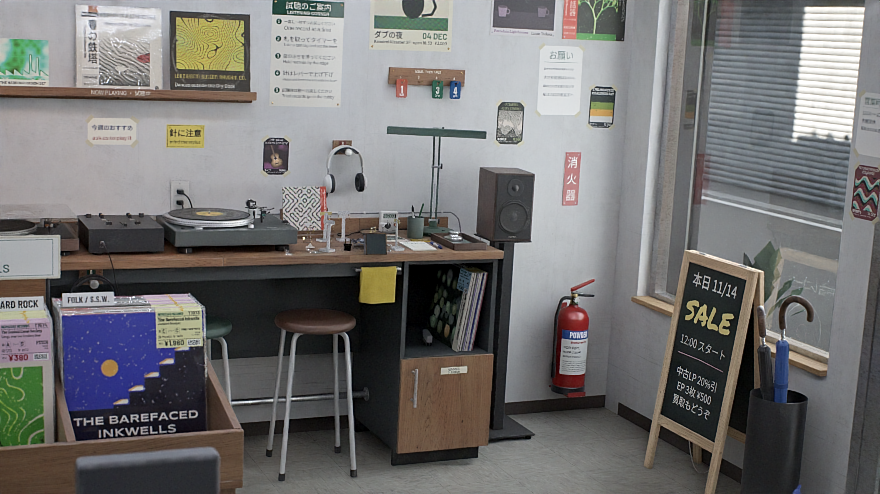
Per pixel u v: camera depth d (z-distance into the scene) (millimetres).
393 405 4858
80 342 2750
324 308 5108
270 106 4969
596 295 5722
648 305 5431
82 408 2745
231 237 4494
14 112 4592
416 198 5286
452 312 4993
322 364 5249
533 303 5598
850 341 4319
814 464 4502
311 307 5085
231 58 4849
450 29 5211
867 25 4209
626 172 5629
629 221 5615
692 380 4817
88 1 4627
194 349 2848
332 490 4615
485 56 5298
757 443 4380
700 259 4839
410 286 5311
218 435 2626
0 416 2627
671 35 5384
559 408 5746
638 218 5546
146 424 2799
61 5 4592
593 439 5361
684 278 4921
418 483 4732
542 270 5587
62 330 2736
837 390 4384
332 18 5004
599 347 5777
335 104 5072
